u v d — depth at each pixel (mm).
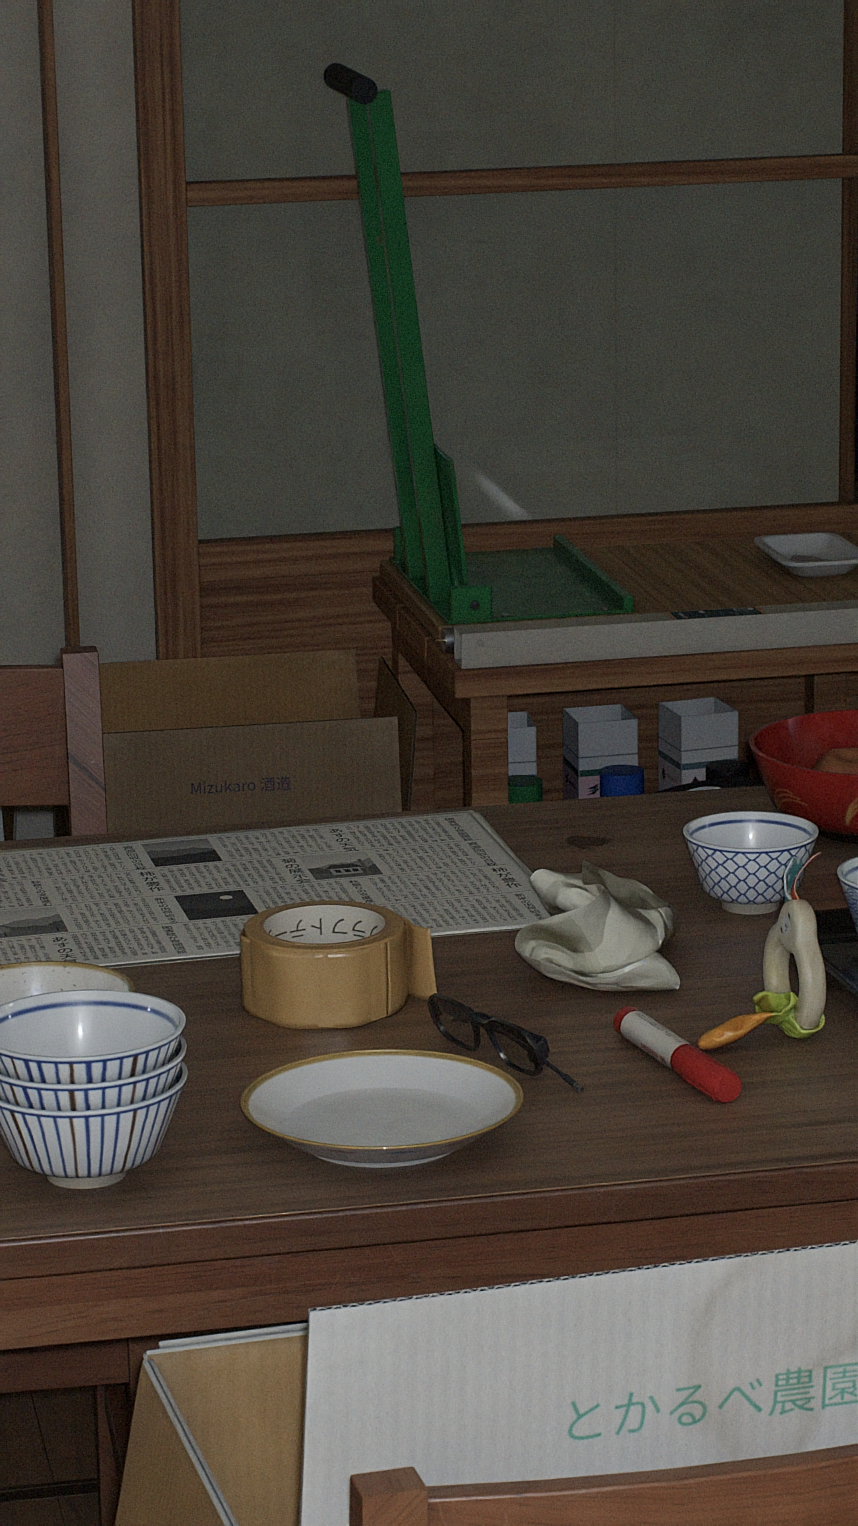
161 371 4564
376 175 4274
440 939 2647
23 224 4533
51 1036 2267
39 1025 2265
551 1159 2253
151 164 4499
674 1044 2383
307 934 2552
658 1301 1783
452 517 4324
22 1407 3645
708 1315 1793
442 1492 1682
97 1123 2177
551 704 4776
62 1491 3474
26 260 4544
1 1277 2157
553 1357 1778
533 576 4517
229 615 4667
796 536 4618
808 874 2774
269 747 4256
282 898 2735
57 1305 2244
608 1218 2220
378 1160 2226
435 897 2730
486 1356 1768
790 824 2722
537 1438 1791
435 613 4366
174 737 4234
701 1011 2496
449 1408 1772
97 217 4548
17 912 2714
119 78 4511
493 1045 2441
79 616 4666
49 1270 2161
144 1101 2185
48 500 4622
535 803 2960
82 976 2420
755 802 2952
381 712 4520
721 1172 2229
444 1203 2198
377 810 4304
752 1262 1789
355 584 4688
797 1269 1796
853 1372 1824
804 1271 1797
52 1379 2819
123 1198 2207
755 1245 2323
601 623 4231
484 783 4254
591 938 2530
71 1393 3673
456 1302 1753
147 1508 2021
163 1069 2191
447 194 4578
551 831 2888
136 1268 2248
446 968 2588
